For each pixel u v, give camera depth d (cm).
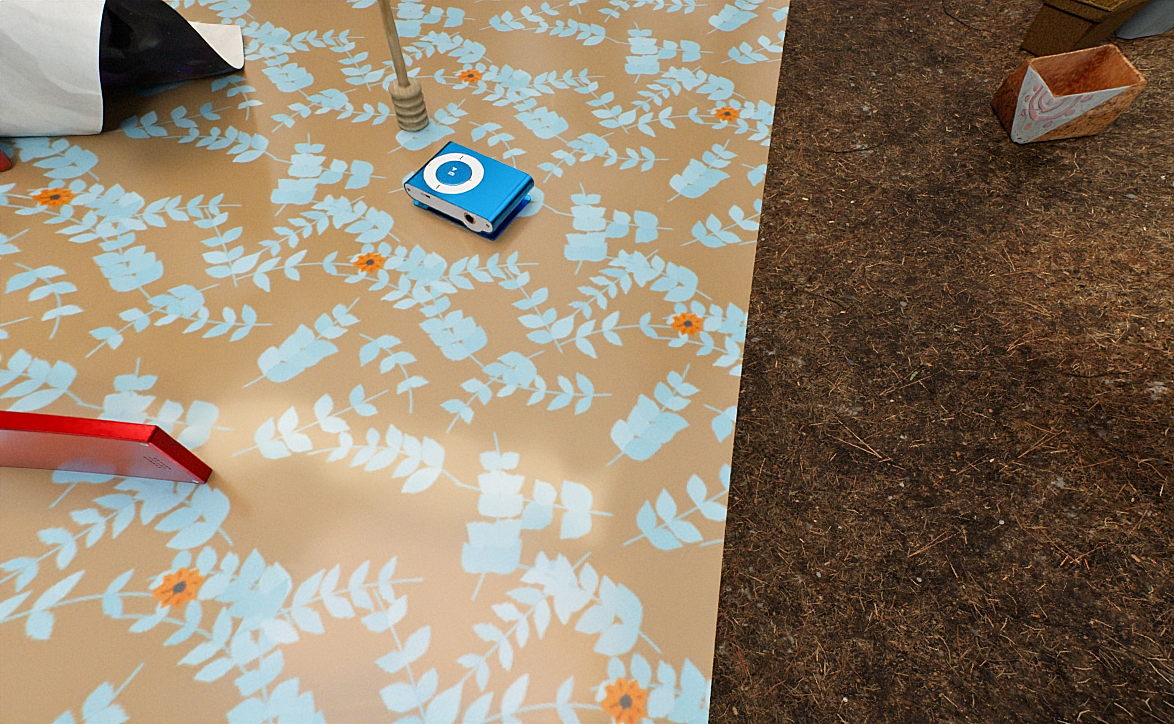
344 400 29.8
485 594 25.0
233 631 24.4
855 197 153.8
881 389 124.6
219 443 28.6
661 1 49.0
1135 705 97.6
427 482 27.6
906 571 105.6
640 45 45.9
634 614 24.6
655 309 32.9
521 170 38.8
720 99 42.5
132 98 41.8
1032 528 110.0
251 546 26.1
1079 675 98.8
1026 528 110.0
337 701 23.1
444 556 25.8
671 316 32.6
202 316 32.5
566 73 44.1
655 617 24.6
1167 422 121.2
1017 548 108.1
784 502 111.8
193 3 47.6
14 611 25.1
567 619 24.5
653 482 27.6
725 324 32.3
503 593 25.0
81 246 34.9
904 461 116.3
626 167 38.9
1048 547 108.4
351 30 46.6
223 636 24.3
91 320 32.3
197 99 42.0
